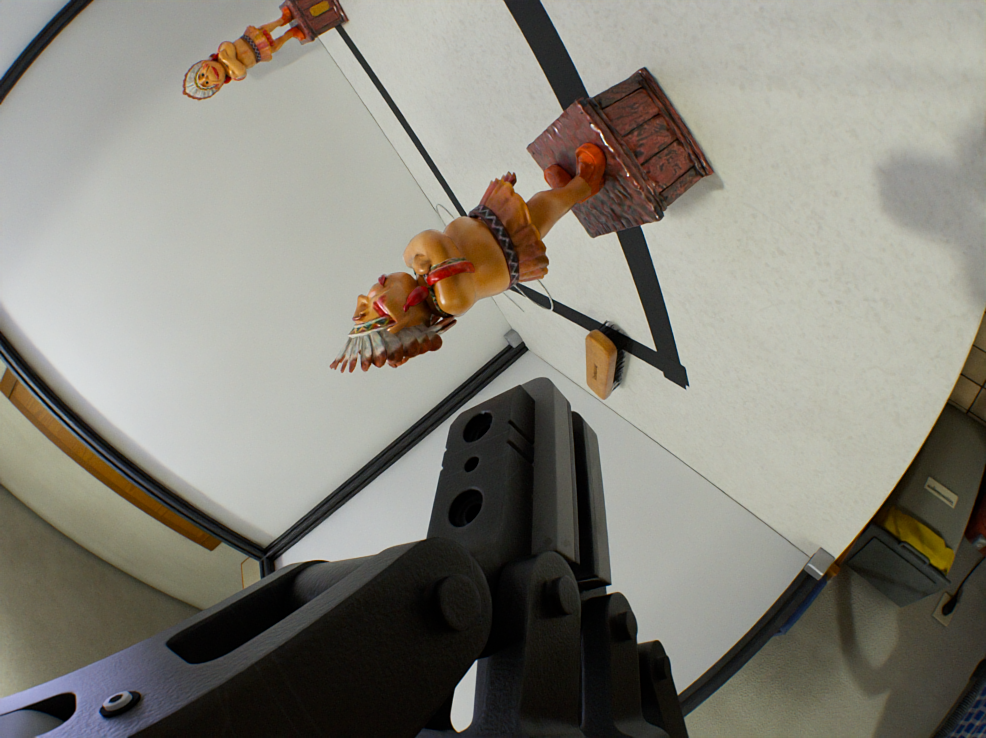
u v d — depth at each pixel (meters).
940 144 0.069
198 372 0.639
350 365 0.180
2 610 0.328
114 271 0.492
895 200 0.105
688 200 0.228
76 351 0.489
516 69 0.260
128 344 0.548
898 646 0.472
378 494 0.849
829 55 0.089
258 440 0.749
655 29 0.149
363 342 0.182
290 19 0.362
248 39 0.339
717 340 0.305
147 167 0.462
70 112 0.331
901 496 0.556
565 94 0.244
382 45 0.382
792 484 0.326
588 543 0.058
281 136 0.561
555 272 0.499
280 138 0.562
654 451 0.615
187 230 0.543
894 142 0.089
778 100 0.127
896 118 0.082
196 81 0.335
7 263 0.346
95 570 0.847
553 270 0.499
